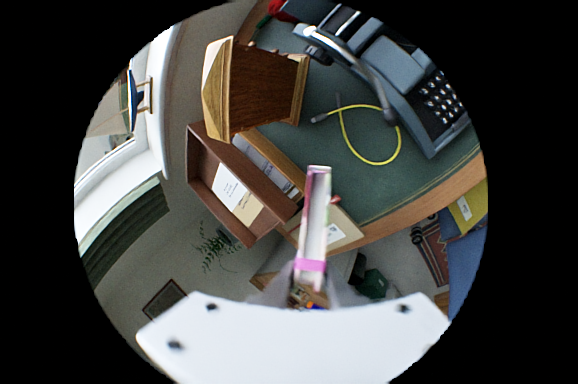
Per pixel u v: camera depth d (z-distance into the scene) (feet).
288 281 0.330
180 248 3.668
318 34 0.296
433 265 3.030
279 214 0.999
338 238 1.485
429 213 0.817
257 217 1.471
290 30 0.581
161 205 1.680
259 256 4.794
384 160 0.876
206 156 1.375
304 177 1.300
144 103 0.996
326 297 2.675
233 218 1.699
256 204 1.347
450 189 0.611
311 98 0.905
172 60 0.585
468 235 0.999
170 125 1.237
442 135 0.460
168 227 3.021
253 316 0.166
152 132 1.211
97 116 0.392
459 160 0.469
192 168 1.488
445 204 0.685
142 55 0.444
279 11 0.368
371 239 1.308
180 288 3.111
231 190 1.430
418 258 3.364
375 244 4.176
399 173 0.852
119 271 1.736
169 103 0.992
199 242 4.051
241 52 0.395
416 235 2.333
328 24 0.268
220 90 0.472
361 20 0.195
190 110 1.317
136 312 1.987
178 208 2.884
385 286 4.412
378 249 4.202
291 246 3.936
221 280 3.863
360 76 0.458
